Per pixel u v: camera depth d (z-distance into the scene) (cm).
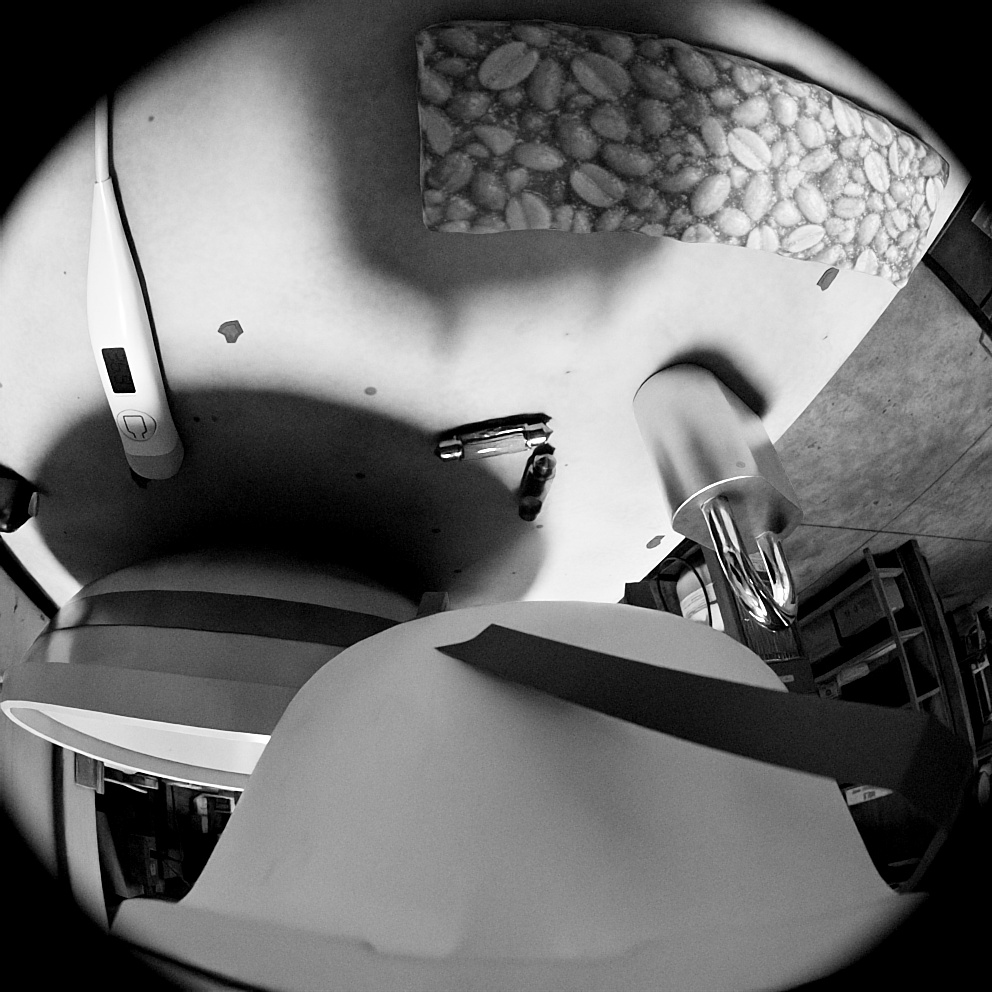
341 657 6.3
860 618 249.2
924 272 95.5
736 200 8.0
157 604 11.2
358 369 12.8
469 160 7.3
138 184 7.1
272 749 5.1
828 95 5.6
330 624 12.6
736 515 13.0
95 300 8.3
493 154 7.2
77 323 9.4
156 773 21.6
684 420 12.8
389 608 14.7
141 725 8.4
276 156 7.6
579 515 19.7
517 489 17.9
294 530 18.5
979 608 582.2
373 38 5.9
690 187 7.8
